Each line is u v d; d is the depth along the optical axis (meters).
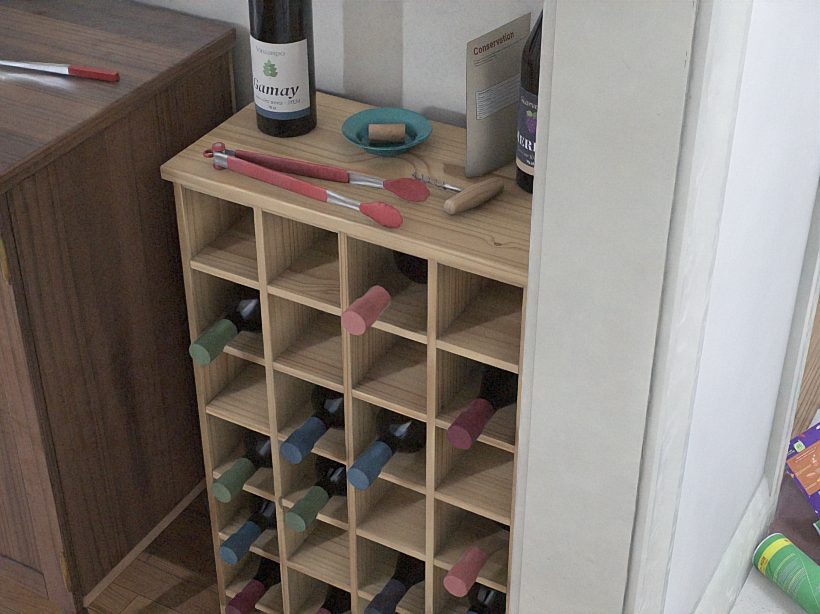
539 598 1.561
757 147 1.464
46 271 1.639
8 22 1.847
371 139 1.681
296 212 1.583
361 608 1.933
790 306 1.943
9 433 1.760
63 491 1.793
